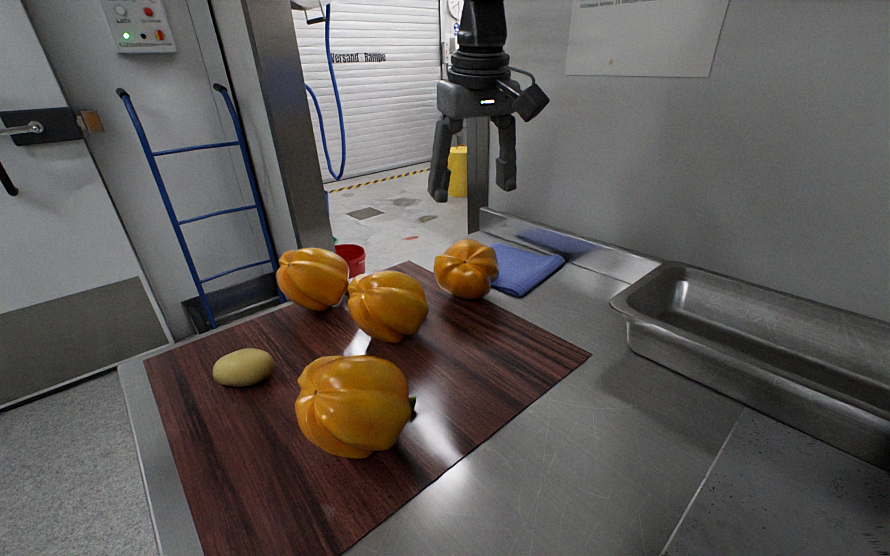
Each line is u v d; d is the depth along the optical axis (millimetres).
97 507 1274
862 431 336
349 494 337
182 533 315
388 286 473
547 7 623
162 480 356
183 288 1998
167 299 1968
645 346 466
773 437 358
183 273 1974
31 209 1483
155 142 1726
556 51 636
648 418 399
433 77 5209
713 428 386
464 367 473
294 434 394
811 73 431
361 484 345
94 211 1602
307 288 536
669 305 558
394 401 340
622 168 620
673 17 505
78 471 1393
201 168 1870
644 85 557
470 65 415
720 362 400
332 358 372
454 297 615
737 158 506
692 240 579
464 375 461
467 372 465
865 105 410
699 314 540
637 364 470
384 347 512
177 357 508
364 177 4958
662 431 385
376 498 333
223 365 439
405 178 4846
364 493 337
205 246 1997
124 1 1476
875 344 420
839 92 420
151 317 1865
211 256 2031
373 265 2757
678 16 501
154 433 403
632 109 580
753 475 327
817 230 471
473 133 821
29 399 1683
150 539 1181
